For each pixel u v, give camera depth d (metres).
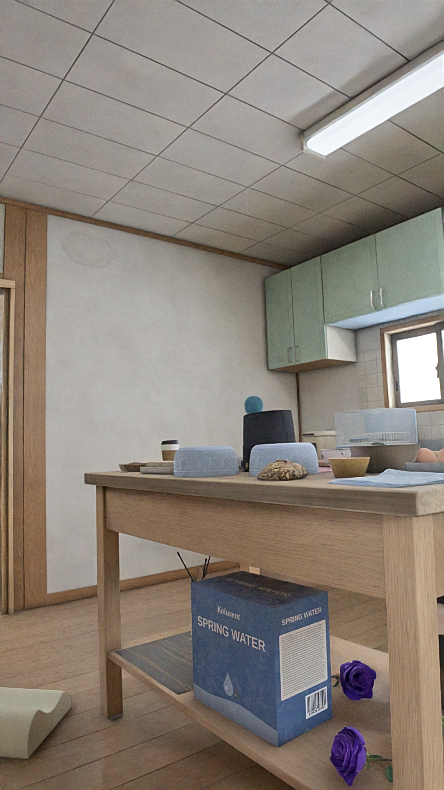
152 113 2.442
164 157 2.824
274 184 3.163
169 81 2.218
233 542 1.247
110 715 1.761
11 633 2.630
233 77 2.206
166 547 3.653
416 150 2.809
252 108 2.423
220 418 4.050
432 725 0.836
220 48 2.034
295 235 3.960
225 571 3.875
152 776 1.429
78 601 3.190
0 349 3.139
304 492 1.010
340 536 0.986
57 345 3.327
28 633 2.628
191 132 2.601
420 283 3.242
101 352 3.506
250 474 1.395
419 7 1.838
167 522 1.492
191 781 1.403
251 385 4.272
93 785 1.391
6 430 3.071
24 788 1.377
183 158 2.841
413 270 3.285
